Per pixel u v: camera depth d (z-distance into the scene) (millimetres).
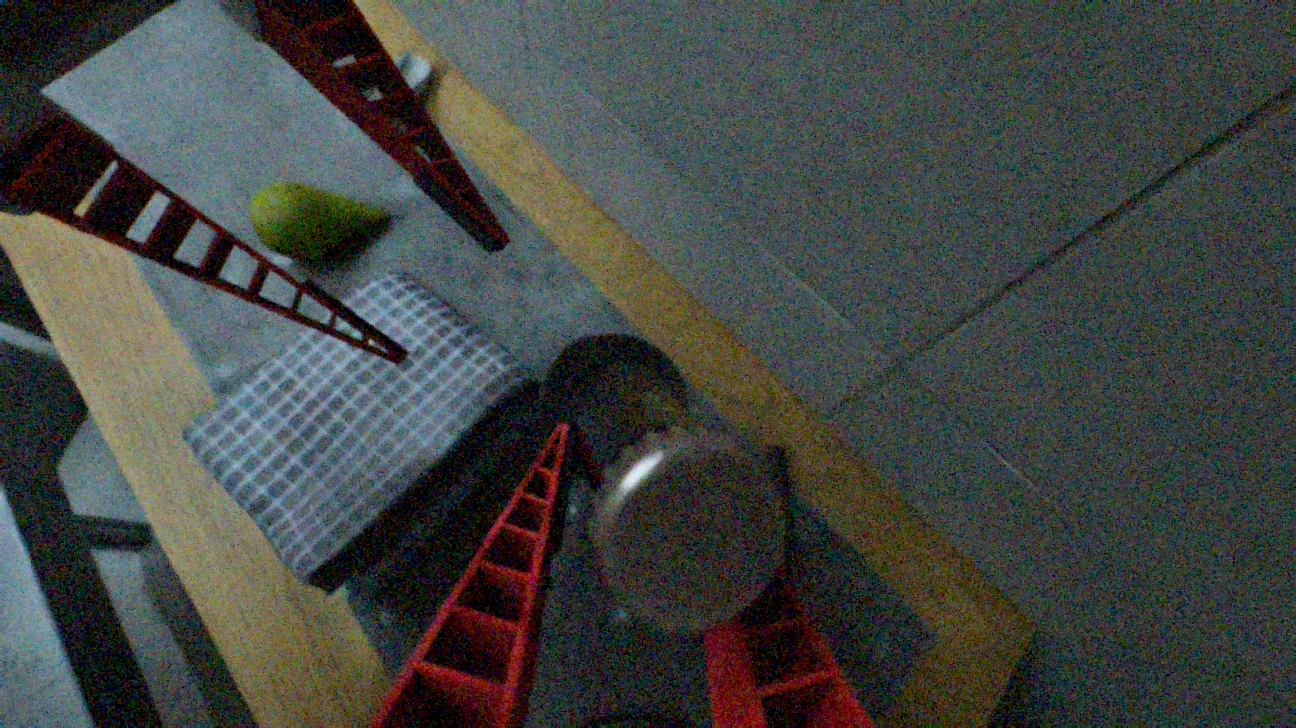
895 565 360
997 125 189
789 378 408
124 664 348
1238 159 147
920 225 238
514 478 352
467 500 342
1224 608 238
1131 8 145
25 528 347
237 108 472
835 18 210
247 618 298
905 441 344
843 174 253
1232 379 181
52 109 92
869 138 231
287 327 381
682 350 417
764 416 400
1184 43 142
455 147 484
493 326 404
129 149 436
